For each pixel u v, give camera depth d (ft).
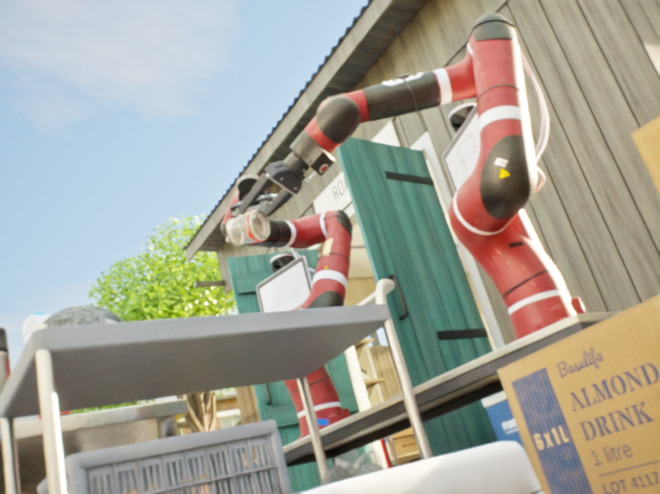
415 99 5.590
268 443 4.382
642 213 8.219
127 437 6.319
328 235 7.233
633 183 8.314
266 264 13.726
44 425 3.563
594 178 8.767
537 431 3.128
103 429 5.730
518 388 3.219
